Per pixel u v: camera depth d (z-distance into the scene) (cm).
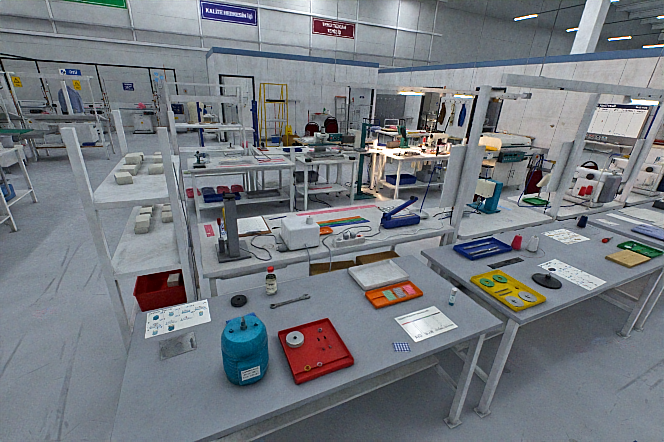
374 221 234.8
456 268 188.8
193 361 116.3
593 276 187.4
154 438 90.4
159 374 110.4
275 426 144.4
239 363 101.1
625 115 656.4
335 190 501.8
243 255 175.0
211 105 1256.5
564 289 172.9
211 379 109.5
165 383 107.2
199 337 127.5
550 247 222.4
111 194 134.7
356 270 180.9
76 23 997.0
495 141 582.7
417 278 176.5
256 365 101.9
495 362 168.6
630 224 273.6
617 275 189.9
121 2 1028.8
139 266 144.7
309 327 135.4
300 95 1091.7
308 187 510.4
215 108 1100.4
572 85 217.8
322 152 479.5
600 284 179.4
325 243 196.9
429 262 208.5
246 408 100.2
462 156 215.6
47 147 680.2
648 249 226.2
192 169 374.5
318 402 156.5
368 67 1159.1
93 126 915.5
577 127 750.4
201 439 91.1
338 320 140.9
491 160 591.1
